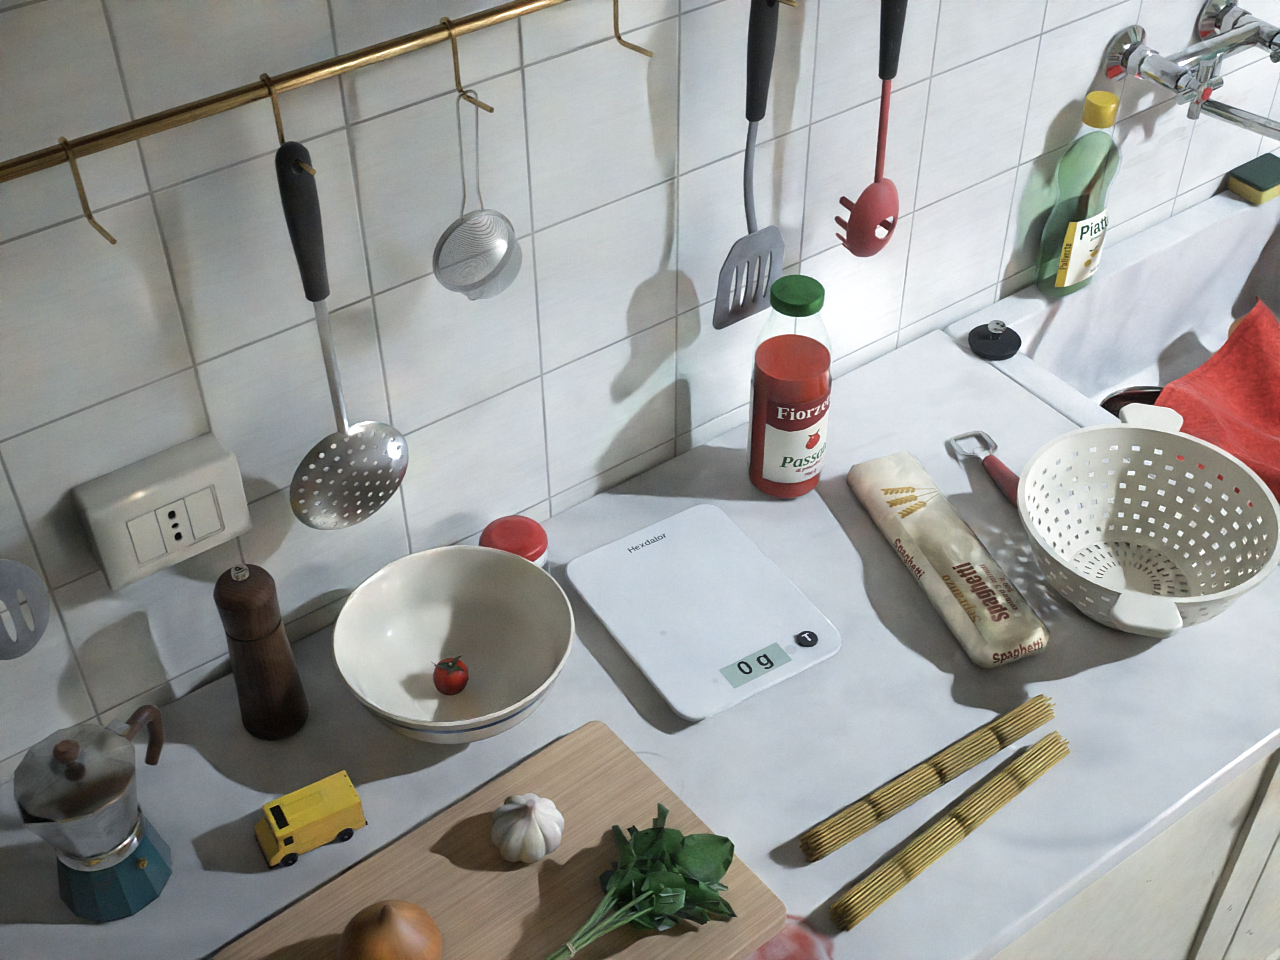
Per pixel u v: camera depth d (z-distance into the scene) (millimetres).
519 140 1244
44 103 997
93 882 1166
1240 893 1654
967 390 1658
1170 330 1958
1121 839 1243
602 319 1415
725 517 1490
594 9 1216
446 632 1383
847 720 1332
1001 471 1531
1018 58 1565
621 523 1511
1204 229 1886
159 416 1184
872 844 1240
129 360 1141
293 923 1170
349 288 1224
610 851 1215
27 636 1132
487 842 1222
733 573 1436
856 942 1176
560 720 1334
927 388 1660
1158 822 1259
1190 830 1443
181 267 1123
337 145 1145
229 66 1059
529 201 1285
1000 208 1690
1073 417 1625
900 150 1534
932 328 1739
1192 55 1634
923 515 1471
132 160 1055
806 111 1423
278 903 1203
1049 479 1455
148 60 1023
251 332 1192
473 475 1427
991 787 1257
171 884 1216
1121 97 1710
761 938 1165
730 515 1518
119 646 1287
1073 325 1818
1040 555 1374
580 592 1420
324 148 1140
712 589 1421
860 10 1393
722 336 1529
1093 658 1382
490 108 1093
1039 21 1552
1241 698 1348
